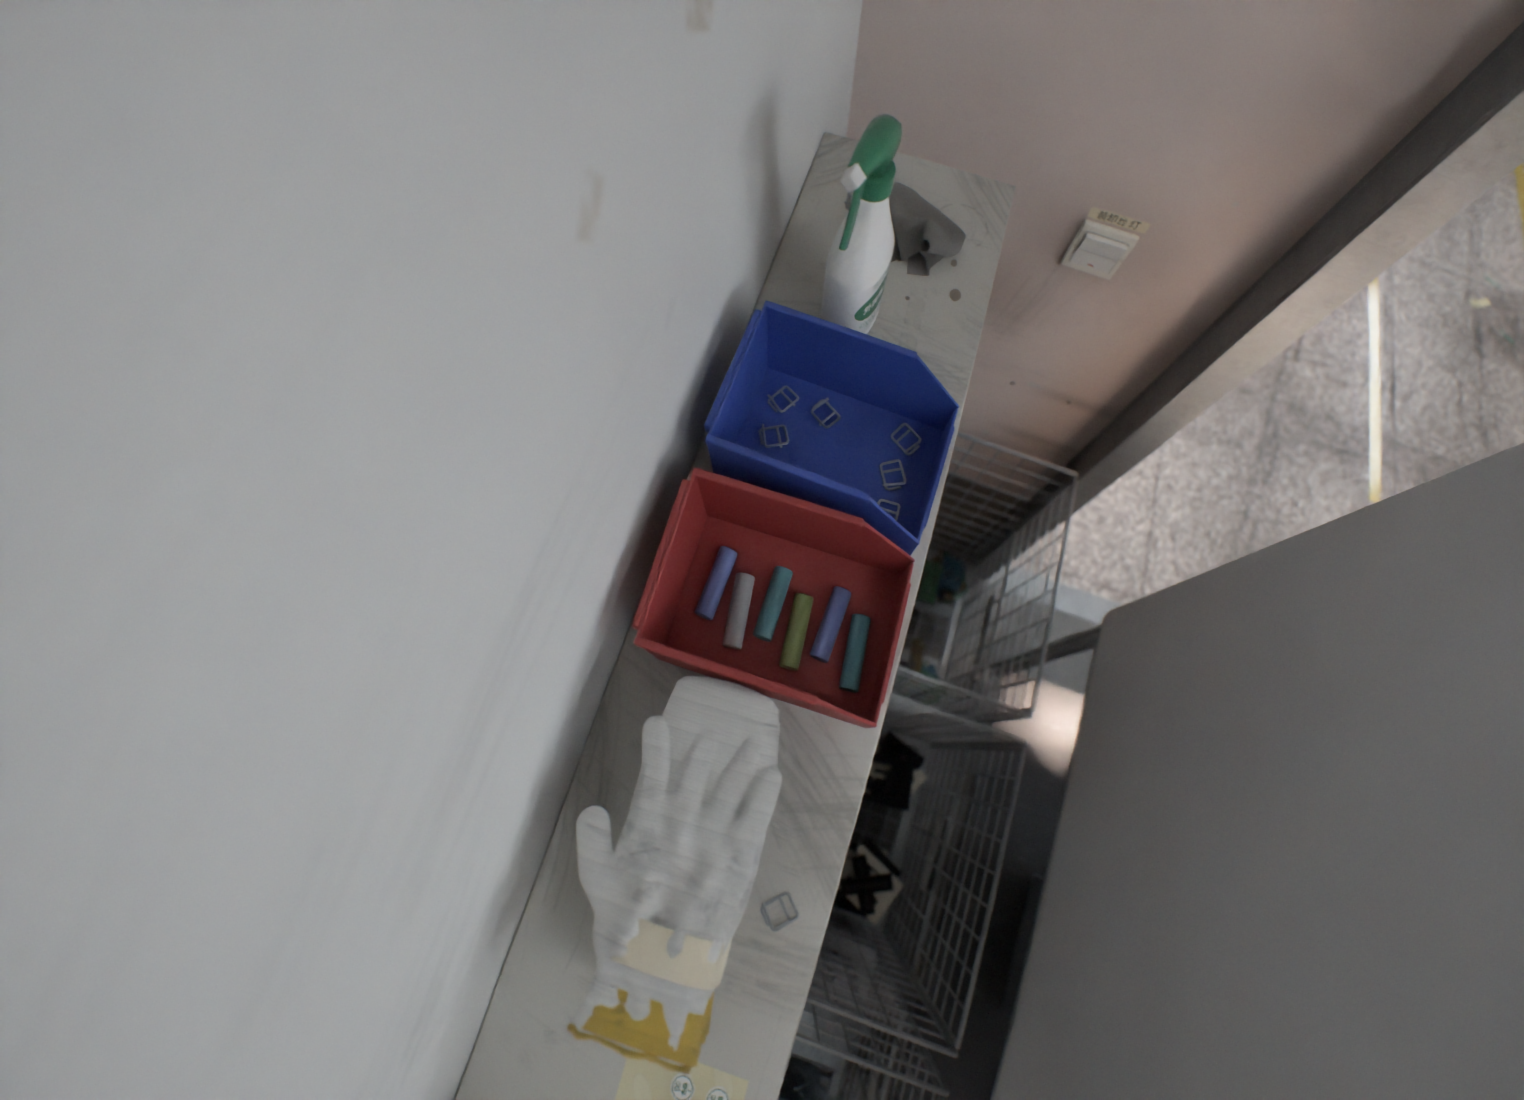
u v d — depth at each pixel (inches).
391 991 12.02
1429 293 97.23
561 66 8.81
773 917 18.93
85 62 3.84
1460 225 101.71
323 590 7.49
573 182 10.12
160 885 6.25
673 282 15.97
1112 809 36.29
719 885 15.90
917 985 51.28
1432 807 18.17
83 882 5.42
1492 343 94.45
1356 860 20.09
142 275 4.58
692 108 13.68
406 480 8.43
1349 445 88.83
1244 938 23.58
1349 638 23.44
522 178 8.82
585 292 11.71
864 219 19.27
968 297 25.50
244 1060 8.24
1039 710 69.23
